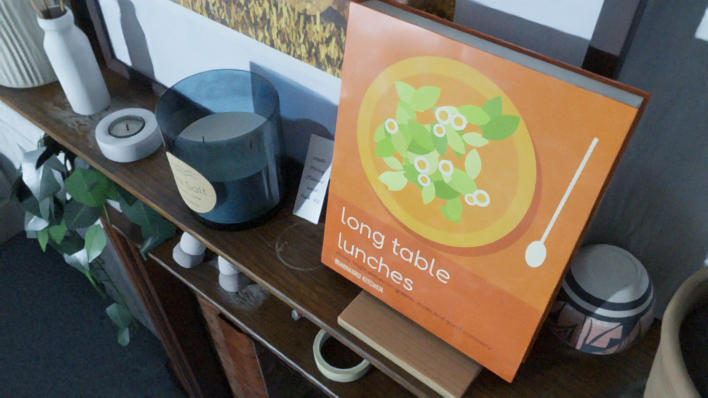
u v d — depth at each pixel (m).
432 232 0.441
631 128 0.343
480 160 0.386
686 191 0.426
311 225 0.597
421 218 0.441
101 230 0.890
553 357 0.493
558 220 0.370
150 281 1.261
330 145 0.574
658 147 0.420
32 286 2.125
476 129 0.378
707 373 0.352
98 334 1.985
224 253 0.573
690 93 0.383
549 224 0.375
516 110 0.355
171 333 1.425
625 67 0.400
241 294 0.846
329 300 0.534
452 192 0.412
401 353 0.484
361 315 0.510
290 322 0.813
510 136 0.365
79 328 2.002
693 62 0.370
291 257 0.569
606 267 0.446
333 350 0.783
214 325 1.444
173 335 1.427
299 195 0.600
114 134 0.658
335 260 0.529
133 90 0.760
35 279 2.146
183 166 0.531
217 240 0.585
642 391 0.471
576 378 0.479
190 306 1.422
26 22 0.708
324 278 0.551
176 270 0.878
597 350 0.454
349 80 0.426
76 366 1.905
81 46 0.668
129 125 0.680
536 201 0.373
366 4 0.402
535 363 0.489
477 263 0.427
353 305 0.517
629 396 0.468
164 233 0.909
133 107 0.735
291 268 0.560
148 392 1.841
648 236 0.471
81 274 2.159
